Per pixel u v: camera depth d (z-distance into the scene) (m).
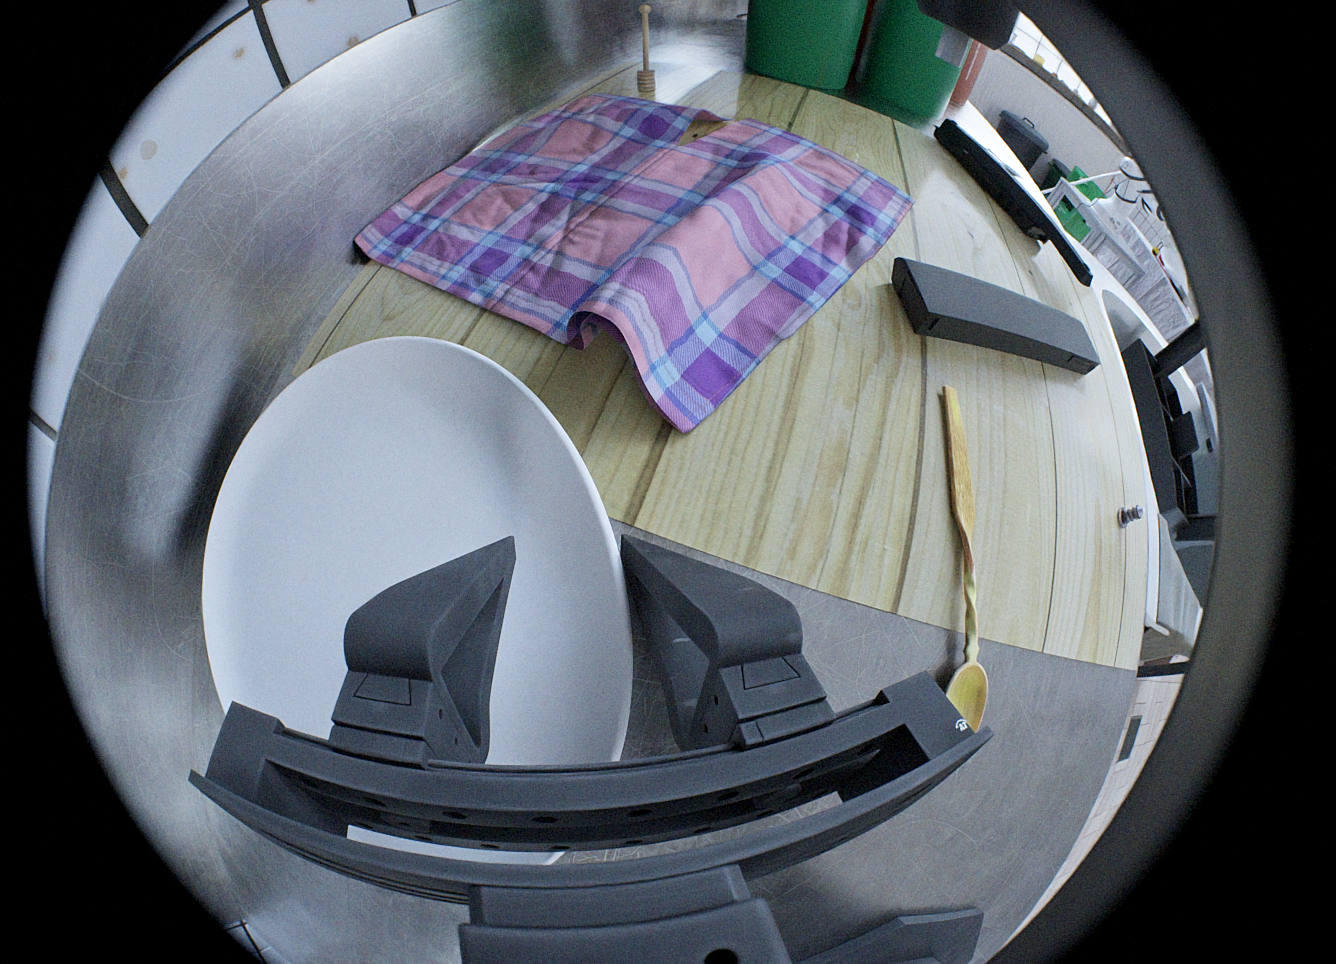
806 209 0.216
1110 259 0.842
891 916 0.081
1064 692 0.117
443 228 0.213
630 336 0.143
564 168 0.232
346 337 0.187
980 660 0.131
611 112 0.236
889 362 0.179
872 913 0.085
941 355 0.182
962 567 0.144
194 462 0.122
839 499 0.155
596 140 0.245
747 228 0.192
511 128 0.275
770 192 0.204
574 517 0.137
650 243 0.162
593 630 0.125
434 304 0.191
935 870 0.091
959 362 0.181
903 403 0.171
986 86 1.288
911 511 0.153
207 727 0.095
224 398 0.139
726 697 0.066
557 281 0.191
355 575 0.133
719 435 0.164
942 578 0.143
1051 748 0.106
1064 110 0.915
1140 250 0.598
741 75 0.332
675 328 0.163
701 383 0.169
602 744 0.109
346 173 0.160
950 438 0.161
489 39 0.181
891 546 0.149
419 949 0.064
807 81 0.332
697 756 0.056
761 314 0.183
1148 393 0.260
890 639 0.137
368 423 0.157
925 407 0.171
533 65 0.248
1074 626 0.129
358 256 0.210
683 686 0.097
